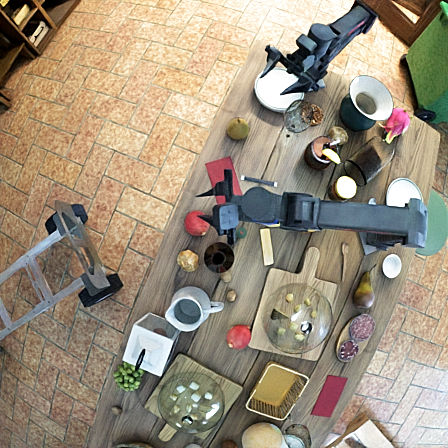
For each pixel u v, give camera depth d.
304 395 0.919
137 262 1.722
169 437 0.895
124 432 0.920
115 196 1.751
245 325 0.942
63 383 1.677
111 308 1.707
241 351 0.936
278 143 0.978
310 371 0.925
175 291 0.953
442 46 1.197
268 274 0.930
